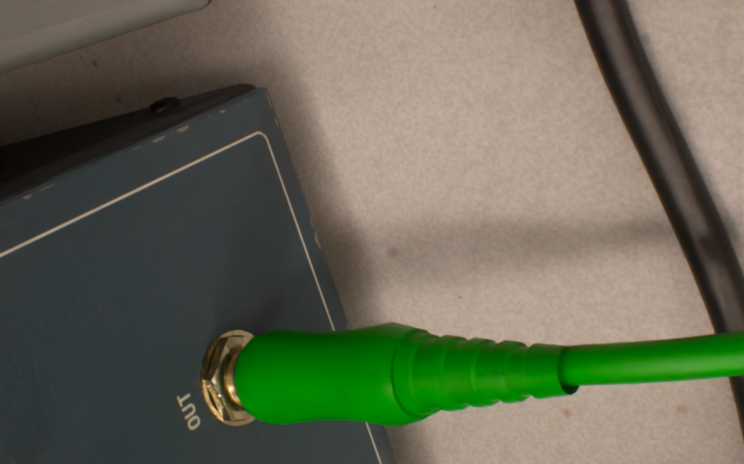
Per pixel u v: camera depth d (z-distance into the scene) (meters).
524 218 0.179
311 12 0.187
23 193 0.148
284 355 0.159
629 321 0.175
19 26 0.153
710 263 0.156
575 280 0.178
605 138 0.165
